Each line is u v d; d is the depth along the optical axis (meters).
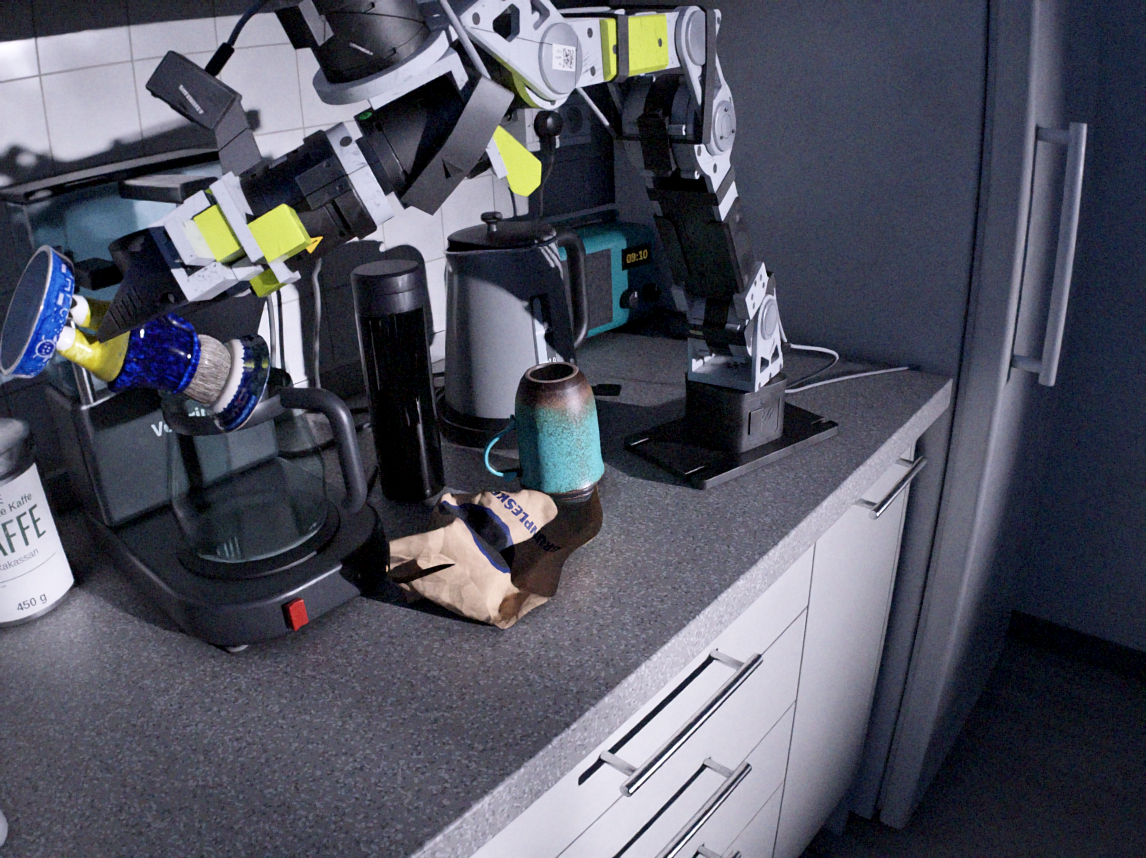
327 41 0.366
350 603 0.668
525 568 0.699
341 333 1.055
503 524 0.699
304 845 0.447
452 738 0.529
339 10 0.353
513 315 0.880
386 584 0.692
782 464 0.862
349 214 0.414
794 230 1.162
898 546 1.188
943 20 0.922
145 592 0.664
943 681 1.250
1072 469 1.710
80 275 0.565
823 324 1.183
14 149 0.692
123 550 0.670
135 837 0.443
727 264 0.746
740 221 0.730
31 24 0.667
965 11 0.900
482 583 0.647
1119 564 1.695
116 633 0.629
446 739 0.528
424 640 0.623
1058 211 1.137
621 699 0.576
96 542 0.734
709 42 0.603
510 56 0.426
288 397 0.616
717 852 0.938
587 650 0.607
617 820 0.711
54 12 0.681
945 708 1.342
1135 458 1.605
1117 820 1.380
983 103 0.936
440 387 1.064
